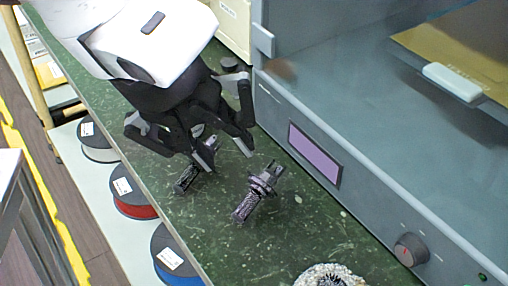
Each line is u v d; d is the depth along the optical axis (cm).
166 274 119.5
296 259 54.9
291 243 56.5
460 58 54.1
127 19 35.4
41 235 74.7
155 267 125.3
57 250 81.3
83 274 142.4
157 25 35.0
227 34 82.1
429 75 50.9
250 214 59.5
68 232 153.1
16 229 73.4
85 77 79.8
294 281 52.9
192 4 35.4
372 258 55.0
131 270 125.1
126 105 74.6
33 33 189.1
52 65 186.1
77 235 152.5
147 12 35.8
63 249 82.9
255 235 57.3
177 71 34.4
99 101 75.3
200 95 45.1
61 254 82.2
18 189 66.7
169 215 59.4
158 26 34.9
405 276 53.4
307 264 54.4
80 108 176.5
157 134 50.1
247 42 77.5
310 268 52.8
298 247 56.1
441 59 53.9
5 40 204.4
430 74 50.7
